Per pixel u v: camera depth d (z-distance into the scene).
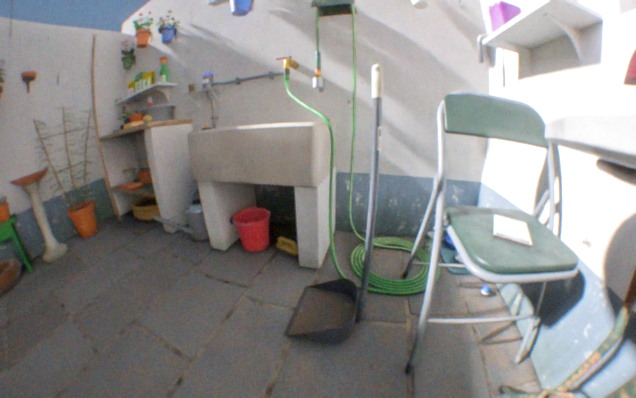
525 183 0.662
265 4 1.051
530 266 0.287
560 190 0.438
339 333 0.619
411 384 0.458
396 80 1.053
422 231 0.708
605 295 0.172
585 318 0.214
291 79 1.195
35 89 0.564
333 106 1.191
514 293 0.627
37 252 0.707
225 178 0.976
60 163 0.973
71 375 0.234
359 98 1.140
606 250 0.205
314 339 0.648
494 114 0.497
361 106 1.152
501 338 0.514
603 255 0.212
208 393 0.417
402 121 1.122
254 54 1.189
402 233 1.337
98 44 1.034
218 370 0.505
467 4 0.758
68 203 1.085
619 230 0.170
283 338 0.661
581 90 0.274
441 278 0.916
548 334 0.341
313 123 0.808
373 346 0.616
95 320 0.519
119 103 1.420
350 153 1.259
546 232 0.384
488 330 0.572
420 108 1.070
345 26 1.011
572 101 0.328
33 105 0.588
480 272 0.336
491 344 0.508
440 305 0.757
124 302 0.684
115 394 0.276
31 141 0.641
